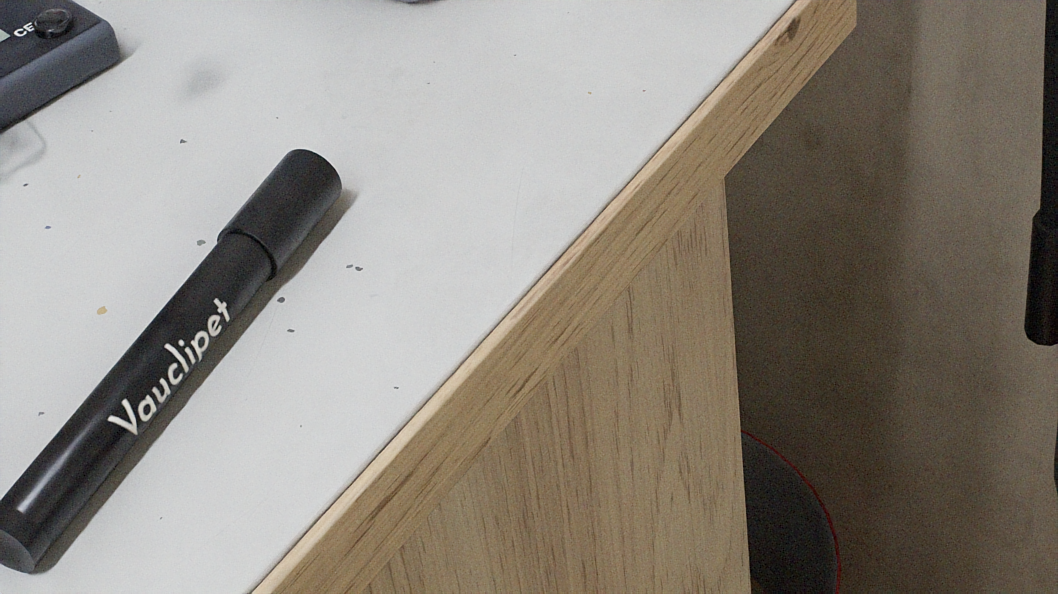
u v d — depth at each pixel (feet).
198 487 1.441
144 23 1.936
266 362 1.536
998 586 3.973
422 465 1.487
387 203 1.669
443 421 1.493
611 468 2.007
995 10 3.068
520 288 1.566
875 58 3.274
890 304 3.631
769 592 4.202
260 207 1.591
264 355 1.542
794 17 1.814
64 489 1.401
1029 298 2.891
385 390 1.495
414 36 1.858
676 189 1.713
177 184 1.727
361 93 1.798
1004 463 3.727
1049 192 2.743
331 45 1.864
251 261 1.564
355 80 1.815
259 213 1.586
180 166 1.747
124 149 1.778
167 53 1.890
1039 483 3.705
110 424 1.440
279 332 1.561
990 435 3.699
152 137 1.786
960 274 3.477
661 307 1.988
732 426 2.252
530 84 1.775
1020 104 3.157
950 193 3.368
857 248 3.588
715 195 2.015
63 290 1.635
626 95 1.744
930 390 3.717
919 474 3.894
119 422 1.444
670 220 1.722
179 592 1.366
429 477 1.502
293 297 1.591
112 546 1.407
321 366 1.524
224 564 1.381
